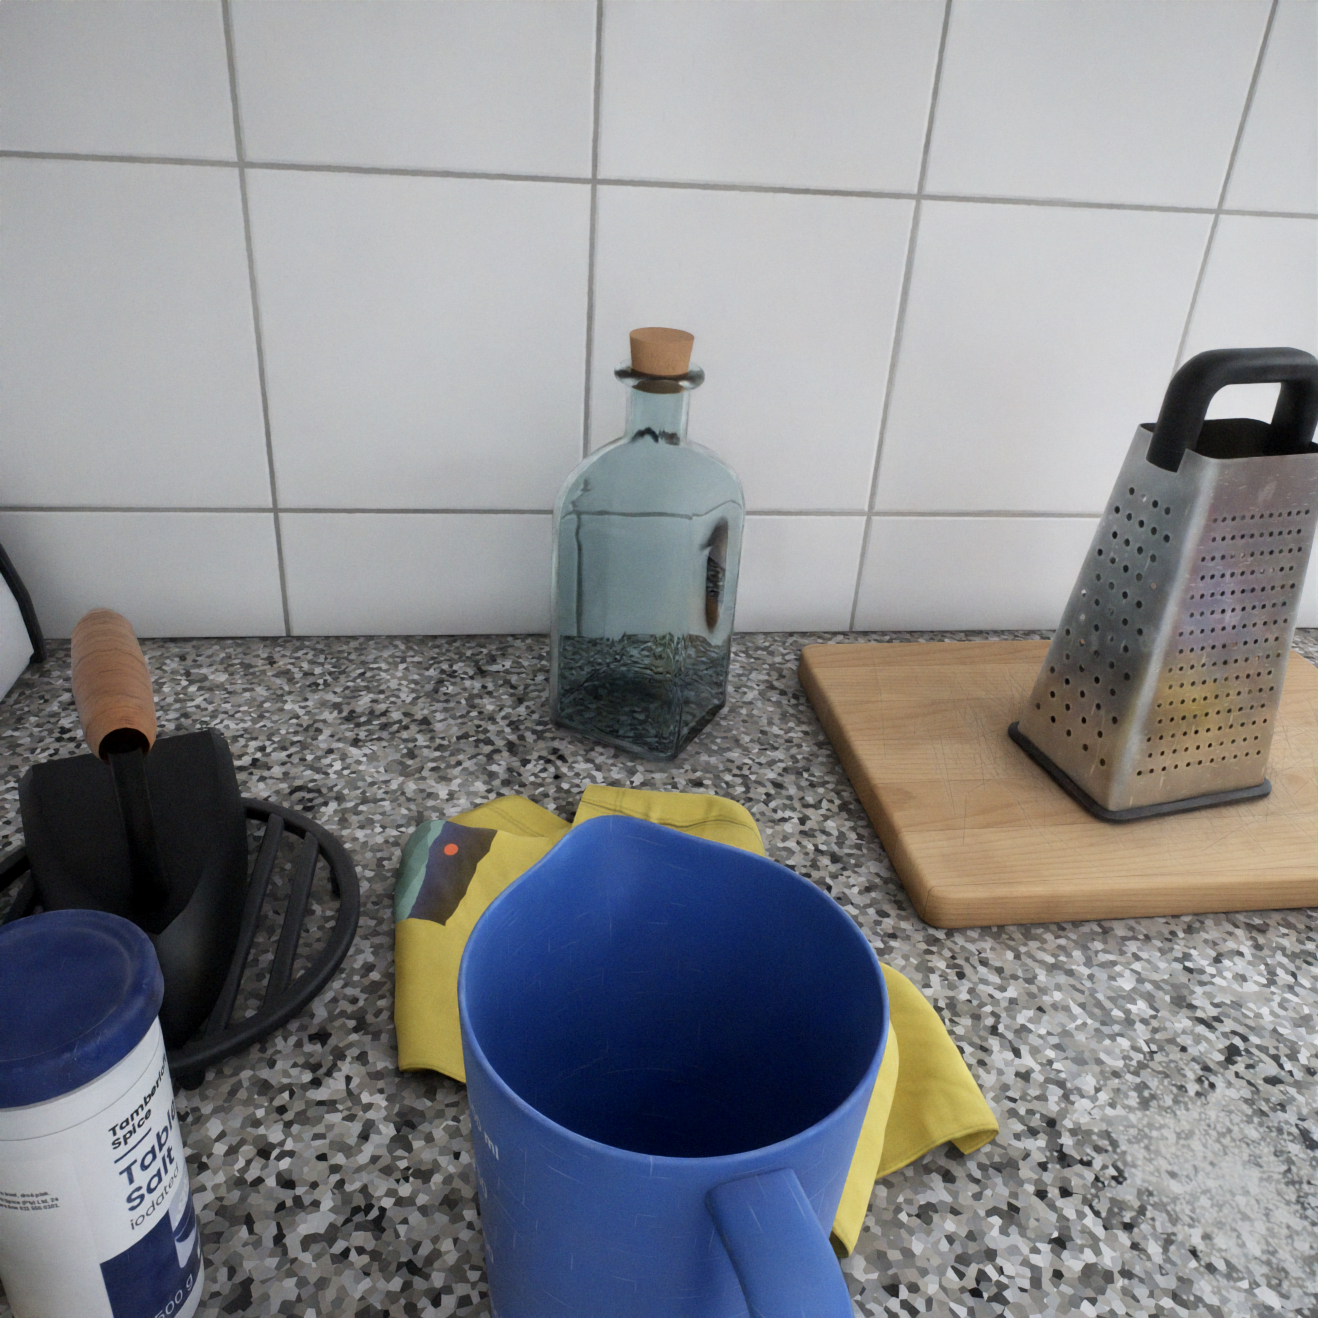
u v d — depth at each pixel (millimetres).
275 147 628
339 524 735
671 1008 386
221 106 615
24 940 327
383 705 701
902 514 785
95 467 697
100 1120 307
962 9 641
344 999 493
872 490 774
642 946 375
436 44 615
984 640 827
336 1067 461
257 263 655
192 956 444
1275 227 724
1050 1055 490
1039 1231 417
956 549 804
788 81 647
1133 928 564
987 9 643
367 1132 436
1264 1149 454
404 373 695
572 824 571
